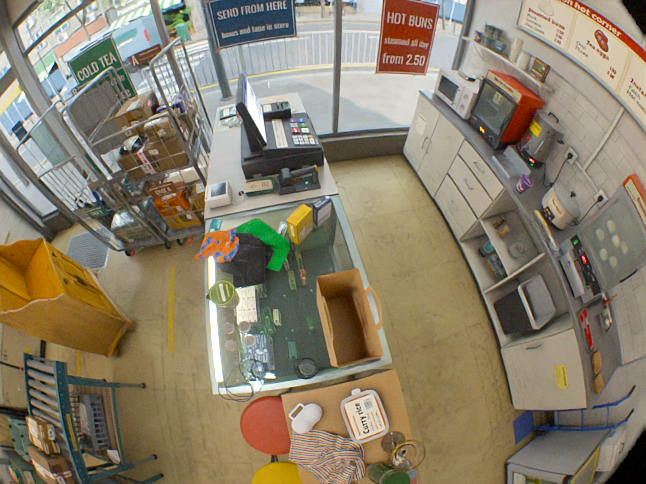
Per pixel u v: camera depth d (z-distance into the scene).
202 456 1.097
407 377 1.379
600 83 0.383
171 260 1.966
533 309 1.228
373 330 0.575
